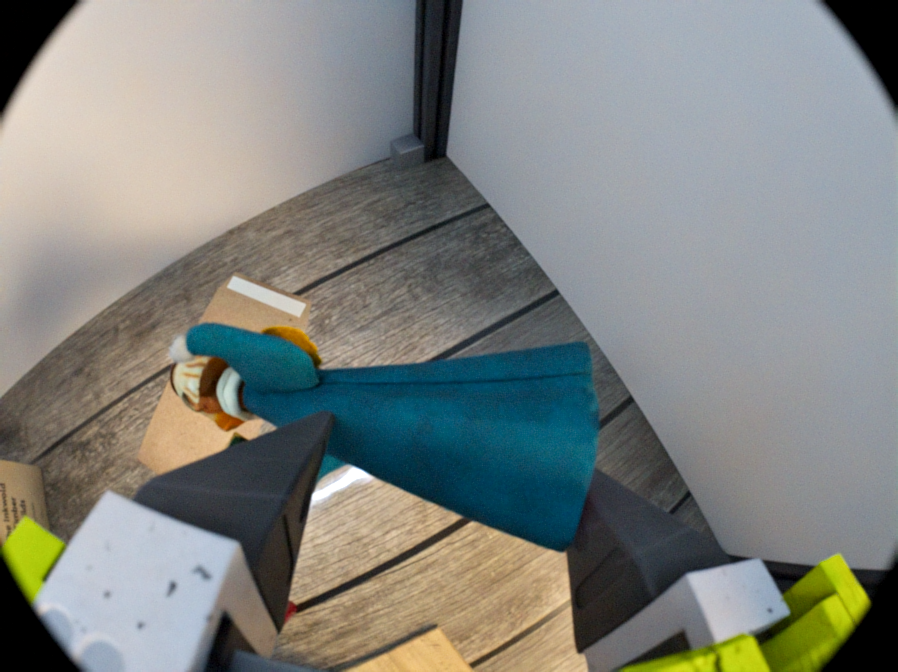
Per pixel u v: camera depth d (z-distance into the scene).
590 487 0.086
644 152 0.243
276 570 0.053
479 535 0.349
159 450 0.340
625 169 0.270
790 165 0.145
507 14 0.267
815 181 0.135
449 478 0.092
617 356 0.410
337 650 0.287
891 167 0.085
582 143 0.296
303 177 0.462
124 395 0.357
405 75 0.400
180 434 0.351
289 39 0.278
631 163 0.261
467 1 0.294
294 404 0.114
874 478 0.141
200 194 0.375
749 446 0.267
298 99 0.351
